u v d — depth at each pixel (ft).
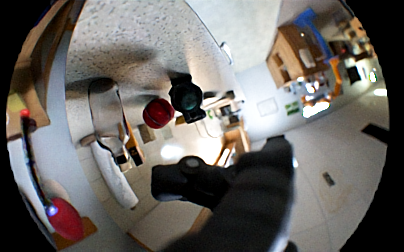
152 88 0.570
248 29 3.621
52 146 0.564
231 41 4.533
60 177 0.541
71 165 0.783
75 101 0.264
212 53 0.427
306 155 4.429
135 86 0.458
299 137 6.744
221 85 1.111
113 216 0.967
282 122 9.235
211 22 2.936
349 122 2.833
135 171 1.714
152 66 0.369
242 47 5.364
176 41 0.282
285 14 2.205
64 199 0.414
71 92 0.209
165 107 0.693
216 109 5.335
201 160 0.245
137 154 1.052
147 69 0.373
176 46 0.308
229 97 1.706
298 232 1.155
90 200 0.816
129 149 1.007
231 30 3.611
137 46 0.233
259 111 10.100
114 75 0.299
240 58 6.971
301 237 0.900
